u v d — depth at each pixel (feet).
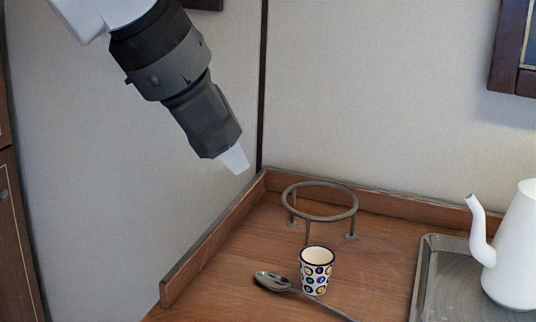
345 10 3.063
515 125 2.968
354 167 3.409
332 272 2.846
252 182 3.373
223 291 2.671
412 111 3.150
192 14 3.391
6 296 4.495
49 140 4.209
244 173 3.698
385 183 3.378
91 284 4.679
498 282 2.525
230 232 3.115
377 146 3.306
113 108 3.871
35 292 4.875
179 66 1.843
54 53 3.875
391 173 3.339
